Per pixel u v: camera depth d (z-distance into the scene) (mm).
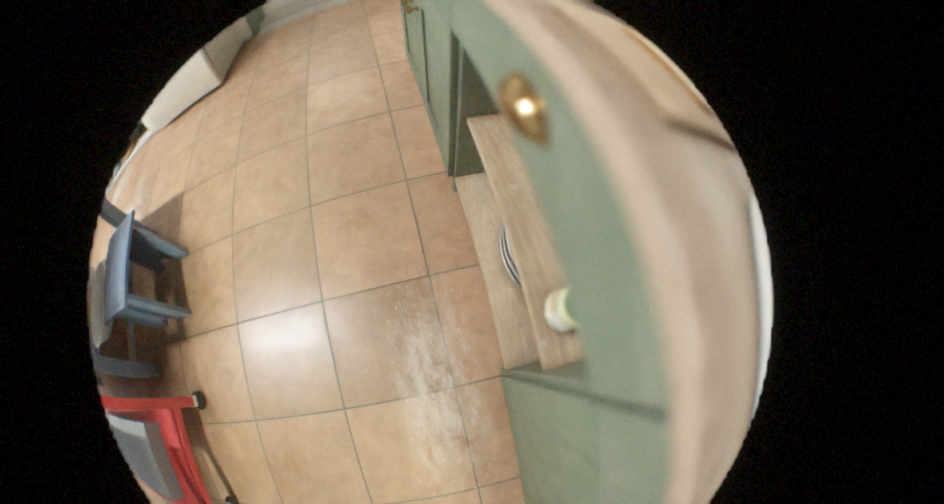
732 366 113
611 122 139
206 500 707
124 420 637
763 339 99
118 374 672
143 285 1051
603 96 140
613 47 131
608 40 132
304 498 907
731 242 124
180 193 1112
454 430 935
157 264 989
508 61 272
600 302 257
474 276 1003
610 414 263
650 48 124
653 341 184
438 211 1039
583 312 296
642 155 133
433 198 1047
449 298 996
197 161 1135
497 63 301
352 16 1279
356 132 1102
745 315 117
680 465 121
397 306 997
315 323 997
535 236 624
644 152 133
